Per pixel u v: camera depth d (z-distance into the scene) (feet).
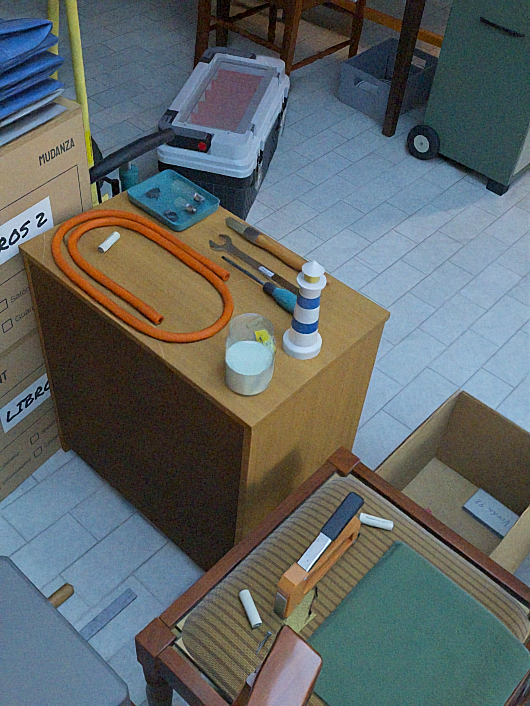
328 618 3.302
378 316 4.063
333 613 3.318
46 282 4.271
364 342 4.045
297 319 3.686
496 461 5.355
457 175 8.477
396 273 7.266
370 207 7.956
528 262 7.521
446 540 3.741
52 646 2.494
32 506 5.297
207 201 4.610
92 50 9.830
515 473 5.290
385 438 5.918
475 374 6.447
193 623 3.317
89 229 4.355
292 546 3.551
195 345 3.825
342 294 4.161
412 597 3.394
